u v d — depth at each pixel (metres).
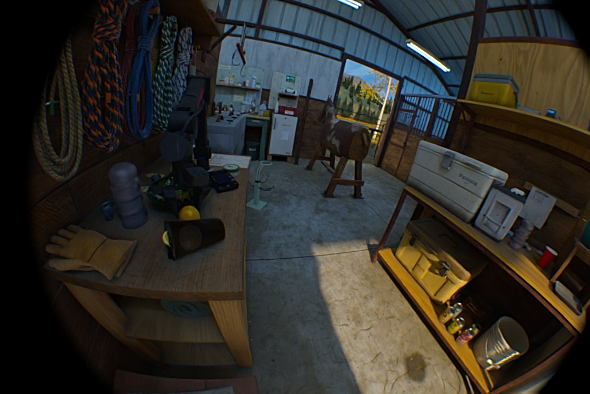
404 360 0.782
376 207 2.692
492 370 0.525
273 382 0.605
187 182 0.376
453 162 0.953
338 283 1.297
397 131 4.605
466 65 1.197
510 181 0.957
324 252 1.592
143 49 0.315
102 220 0.330
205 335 0.444
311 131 4.148
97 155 0.357
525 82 0.763
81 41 0.158
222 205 0.582
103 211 0.320
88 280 0.187
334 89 3.848
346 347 0.848
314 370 0.701
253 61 3.052
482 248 0.719
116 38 0.202
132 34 0.274
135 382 0.210
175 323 0.437
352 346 0.857
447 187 0.995
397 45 3.728
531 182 0.810
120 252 0.255
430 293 1.066
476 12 0.947
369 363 0.765
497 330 0.589
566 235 0.553
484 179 0.771
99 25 0.142
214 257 0.382
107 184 0.418
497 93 0.823
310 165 3.604
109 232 0.312
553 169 0.662
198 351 0.572
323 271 1.383
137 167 0.614
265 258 1.373
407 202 3.161
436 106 3.350
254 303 0.998
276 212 2.017
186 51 0.574
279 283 1.189
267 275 1.228
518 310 0.743
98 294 0.258
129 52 0.296
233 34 2.664
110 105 0.285
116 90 0.274
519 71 0.784
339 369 0.722
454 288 0.911
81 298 0.205
